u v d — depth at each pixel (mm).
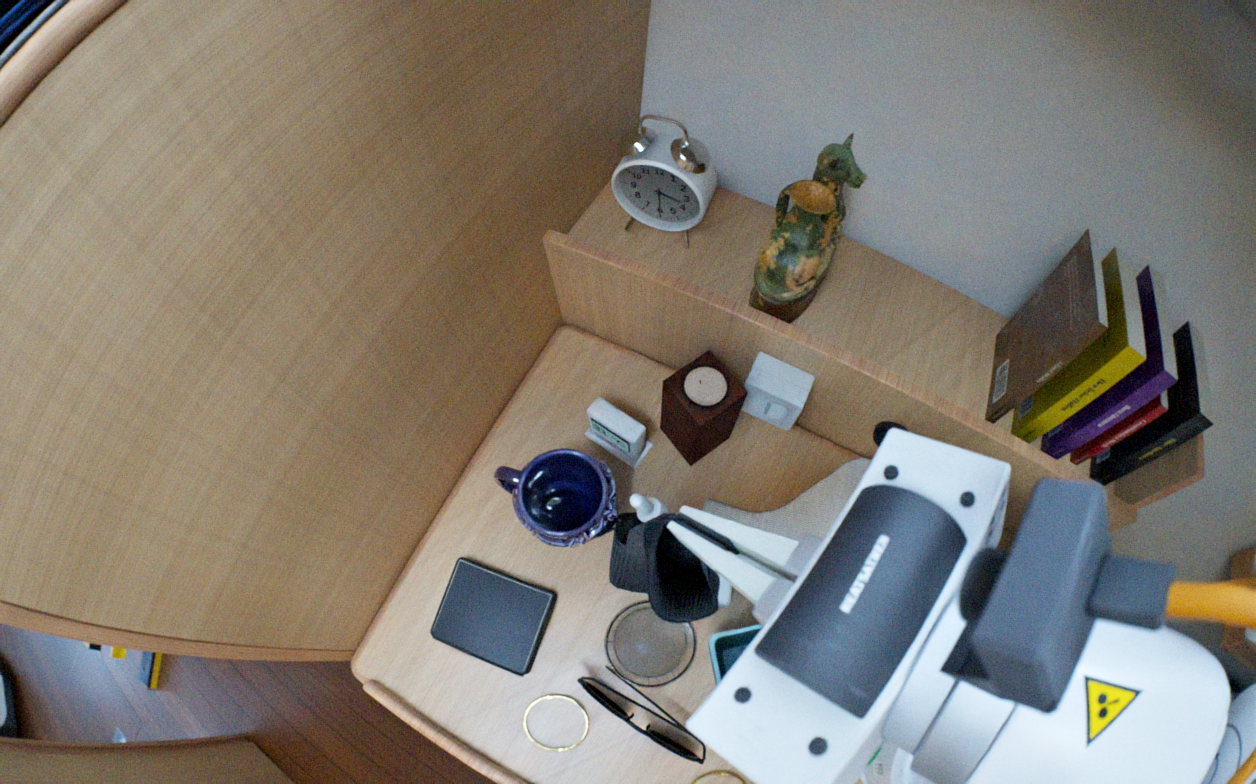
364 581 470
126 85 120
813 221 403
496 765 427
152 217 165
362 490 417
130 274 165
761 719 141
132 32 108
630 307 553
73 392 151
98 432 171
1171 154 254
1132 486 360
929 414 430
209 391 237
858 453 560
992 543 165
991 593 71
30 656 1114
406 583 520
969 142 405
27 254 108
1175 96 212
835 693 122
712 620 490
